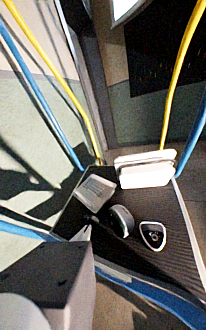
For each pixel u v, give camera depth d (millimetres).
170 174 249
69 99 554
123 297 477
